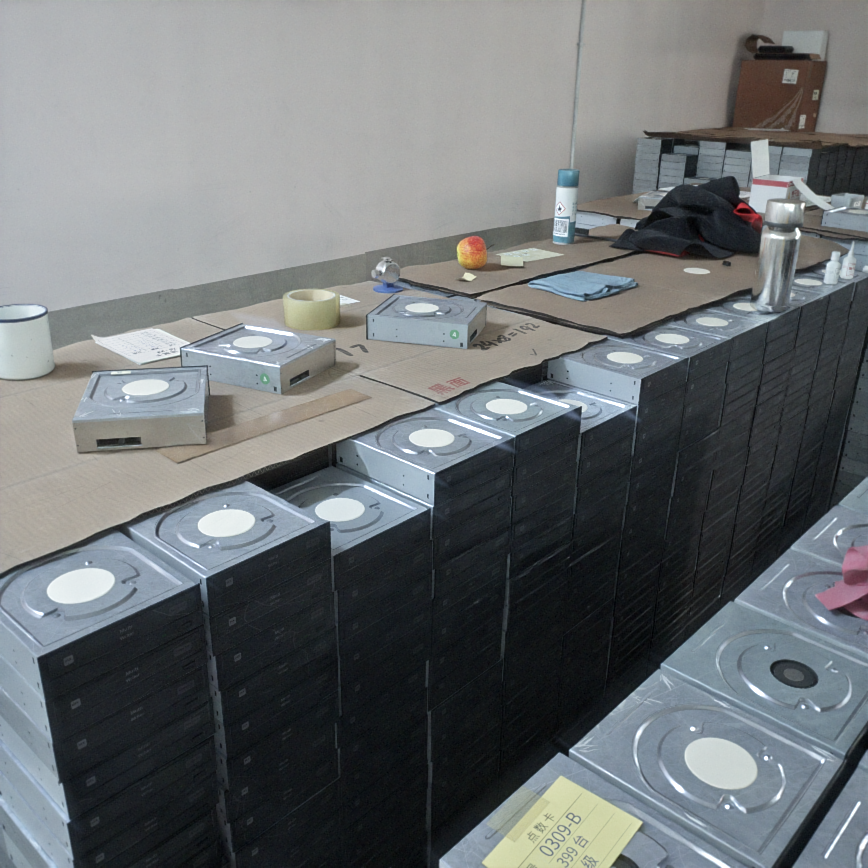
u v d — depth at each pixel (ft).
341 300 5.455
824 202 9.015
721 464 5.335
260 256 13.227
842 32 21.784
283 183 13.169
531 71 16.682
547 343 4.716
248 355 4.013
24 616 2.400
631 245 7.040
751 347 5.169
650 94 19.981
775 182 8.909
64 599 2.459
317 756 3.196
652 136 18.480
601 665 4.844
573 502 4.088
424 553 3.317
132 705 2.481
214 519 2.888
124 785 2.542
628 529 4.616
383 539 3.116
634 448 4.395
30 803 2.643
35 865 2.739
